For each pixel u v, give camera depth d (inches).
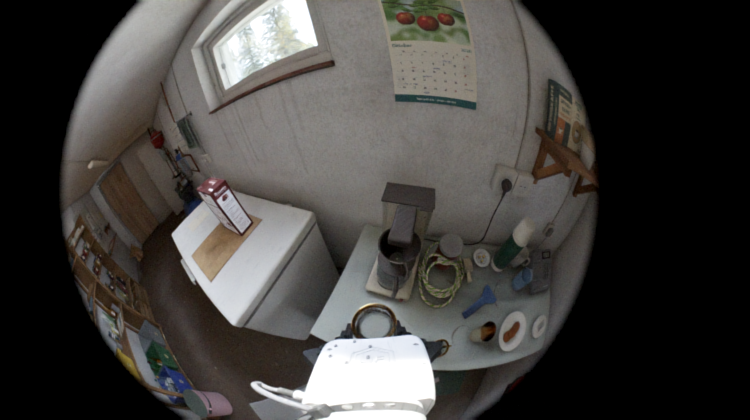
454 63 10.21
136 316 22.42
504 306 11.00
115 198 61.12
